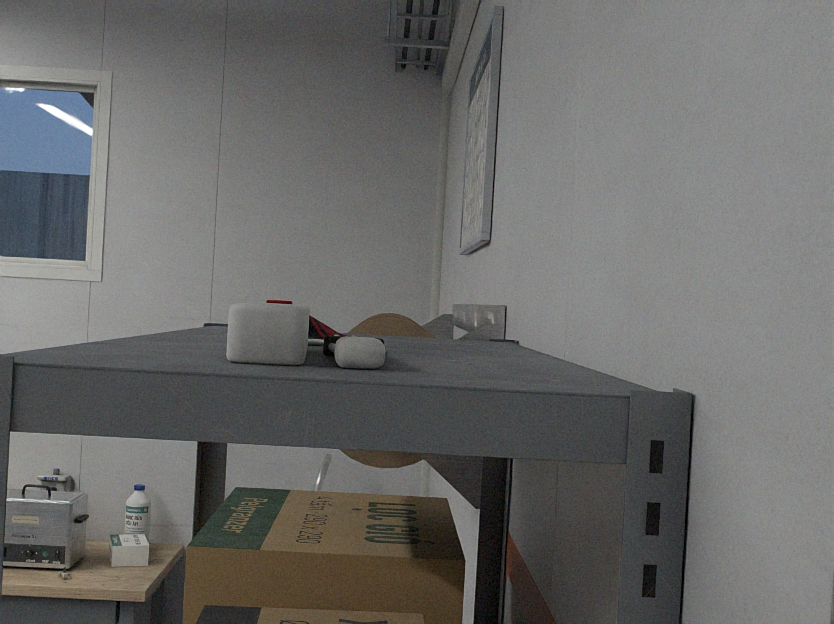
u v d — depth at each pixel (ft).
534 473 4.223
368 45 12.807
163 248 12.776
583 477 3.206
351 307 12.833
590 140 3.404
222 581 3.687
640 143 2.701
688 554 2.090
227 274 12.796
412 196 12.836
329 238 12.819
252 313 2.413
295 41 12.788
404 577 3.701
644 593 2.099
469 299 8.142
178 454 12.803
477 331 5.529
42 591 10.752
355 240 12.826
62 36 12.726
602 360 3.023
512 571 4.695
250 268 12.801
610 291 2.966
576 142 3.673
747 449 1.787
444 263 12.251
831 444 1.455
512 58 5.959
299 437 2.091
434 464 5.531
